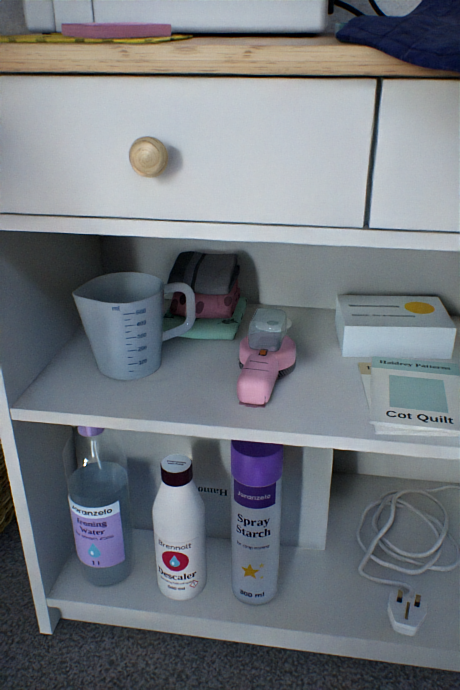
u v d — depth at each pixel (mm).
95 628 907
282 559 928
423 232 565
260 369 731
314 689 824
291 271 952
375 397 729
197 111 546
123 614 858
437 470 1072
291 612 846
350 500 1039
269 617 839
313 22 624
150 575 902
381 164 542
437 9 561
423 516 992
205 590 878
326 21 681
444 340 814
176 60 518
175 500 796
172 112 549
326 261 937
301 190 562
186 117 549
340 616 840
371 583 888
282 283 963
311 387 765
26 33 880
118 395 751
